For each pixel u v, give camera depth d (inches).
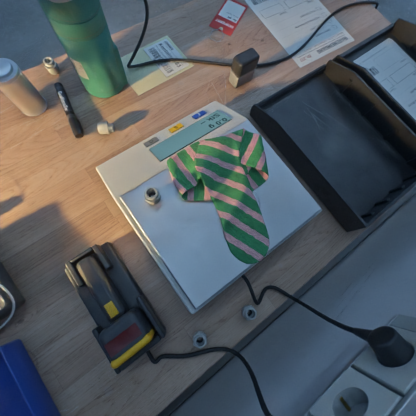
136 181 16.82
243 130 17.83
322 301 23.13
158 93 22.67
